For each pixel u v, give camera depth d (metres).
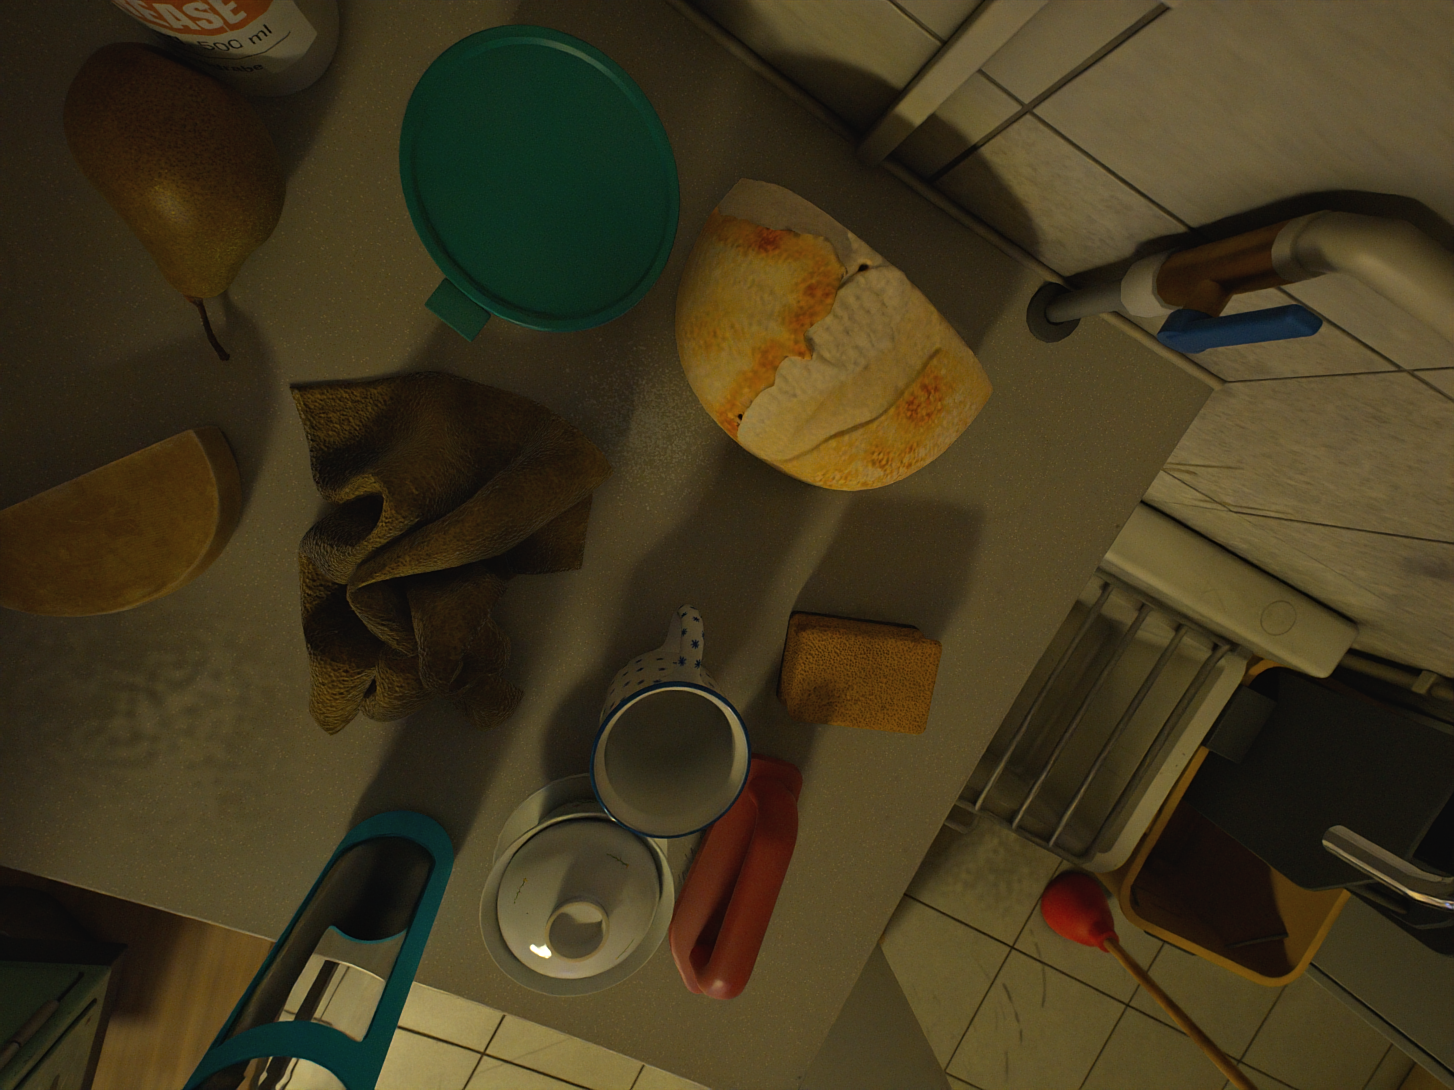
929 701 0.497
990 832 1.602
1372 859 0.596
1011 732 1.306
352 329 0.443
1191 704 1.116
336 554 0.420
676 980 0.548
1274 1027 1.787
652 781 0.465
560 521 0.471
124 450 0.437
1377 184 0.319
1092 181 0.398
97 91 0.349
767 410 0.413
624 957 0.449
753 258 0.387
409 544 0.415
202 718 0.467
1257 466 0.655
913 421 0.421
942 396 0.421
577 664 0.498
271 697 0.471
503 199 0.367
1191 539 0.941
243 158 0.372
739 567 0.504
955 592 0.533
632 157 0.373
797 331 0.389
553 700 0.499
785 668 0.505
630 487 0.483
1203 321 0.361
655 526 0.490
